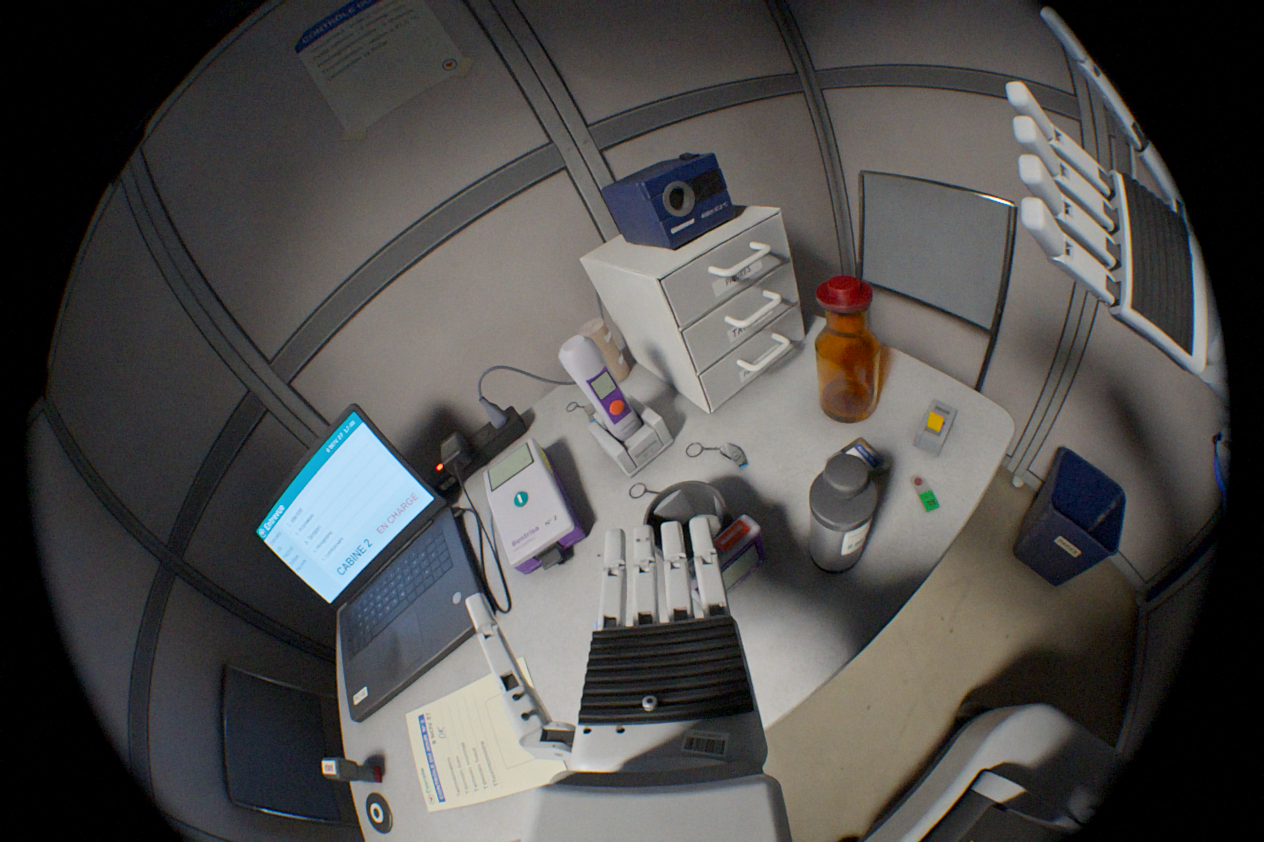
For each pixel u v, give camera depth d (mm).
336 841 264
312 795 300
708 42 443
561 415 596
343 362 501
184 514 385
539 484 438
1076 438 443
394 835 196
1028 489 681
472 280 549
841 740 586
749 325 373
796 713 688
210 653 363
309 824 249
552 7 316
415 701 338
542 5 307
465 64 335
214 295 307
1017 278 454
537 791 64
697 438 446
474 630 377
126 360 200
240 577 525
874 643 713
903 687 597
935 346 822
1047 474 579
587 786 68
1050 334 431
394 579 479
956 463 273
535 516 415
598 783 71
